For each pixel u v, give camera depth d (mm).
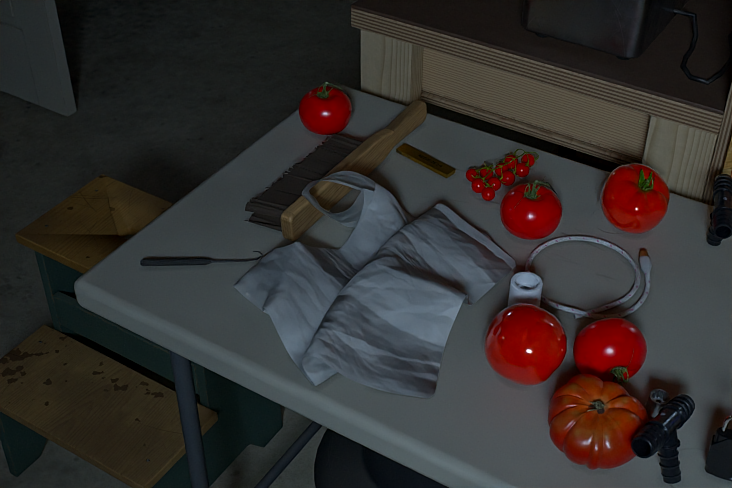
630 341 1034
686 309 1167
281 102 2934
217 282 1201
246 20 3326
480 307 1169
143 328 1168
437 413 1046
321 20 3327
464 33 1469
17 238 1742
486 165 1352
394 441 1026
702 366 1098
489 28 1481
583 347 1045
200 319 1153
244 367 1102
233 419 1817
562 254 1243
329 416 1062
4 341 2181
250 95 2963
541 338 1025
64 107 2837
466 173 1352
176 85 3006
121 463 1634
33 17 2697
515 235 1251
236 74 3056
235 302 1175
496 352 1044
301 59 3128
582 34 1400
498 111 1558
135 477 1612
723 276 1212
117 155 2724
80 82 3019
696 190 1392
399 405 1054
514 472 988
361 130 1455
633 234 1273
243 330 1139
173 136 2796
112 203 1807
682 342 1126
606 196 1249
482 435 1024
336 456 1483
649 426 942
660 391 1014
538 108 1516
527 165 1356
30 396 1744
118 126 2834
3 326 2216
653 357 1108
